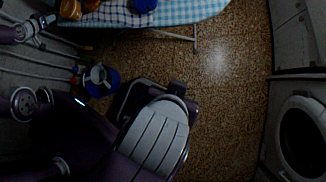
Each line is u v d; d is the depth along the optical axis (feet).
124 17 2.175
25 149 3.757
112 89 3.856
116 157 0.240
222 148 1.064
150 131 0.263
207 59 2.642
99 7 2.620
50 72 5.018
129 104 3.184
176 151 0.183
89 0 2.642
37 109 1.268
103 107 4.355
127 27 2.098
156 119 0.291
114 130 1.001
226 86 1.888
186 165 1.625
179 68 3.184
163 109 0.396
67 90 5.529
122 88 4.201
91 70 4.332
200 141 1.752
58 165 0.973
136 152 0.240
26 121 1.168
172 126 0.251
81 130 1.075
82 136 1.040
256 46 1.400
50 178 0.815
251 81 1.223
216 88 2.120
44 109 1.303
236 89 1.578
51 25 5.280
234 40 2.119
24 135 3.861
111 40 5.231
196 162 1.452
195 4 1.432
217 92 2.048
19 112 1.133
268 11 1.191
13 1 4.275
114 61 4.811
